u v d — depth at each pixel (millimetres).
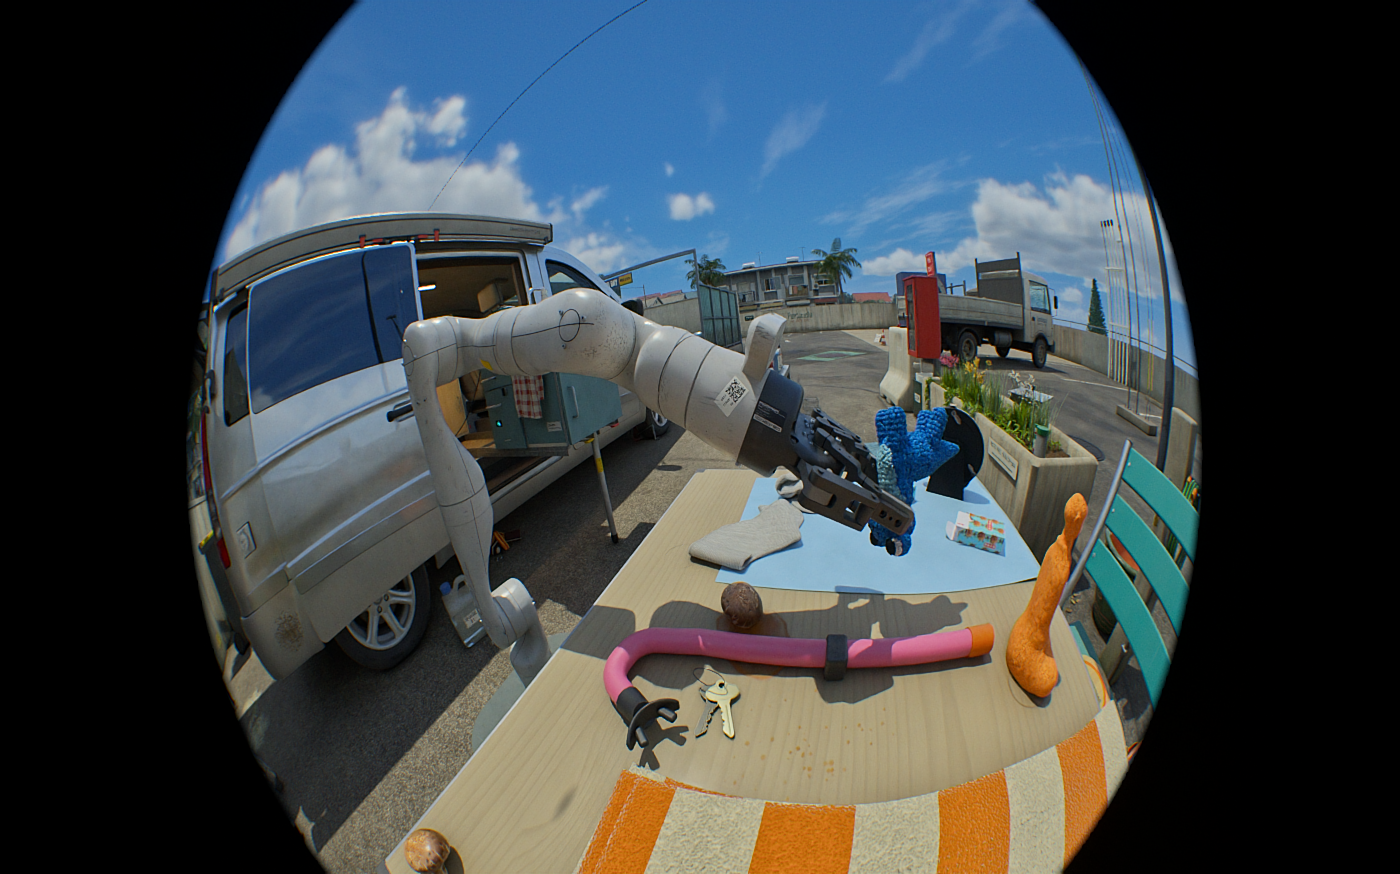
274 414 376
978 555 291
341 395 714
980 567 274
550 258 2085
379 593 852
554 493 2680
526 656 513
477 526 419
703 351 256
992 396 1275
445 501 383
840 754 171
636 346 315
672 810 143
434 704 815
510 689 658
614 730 220
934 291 2152
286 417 441
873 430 2845
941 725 154
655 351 257
